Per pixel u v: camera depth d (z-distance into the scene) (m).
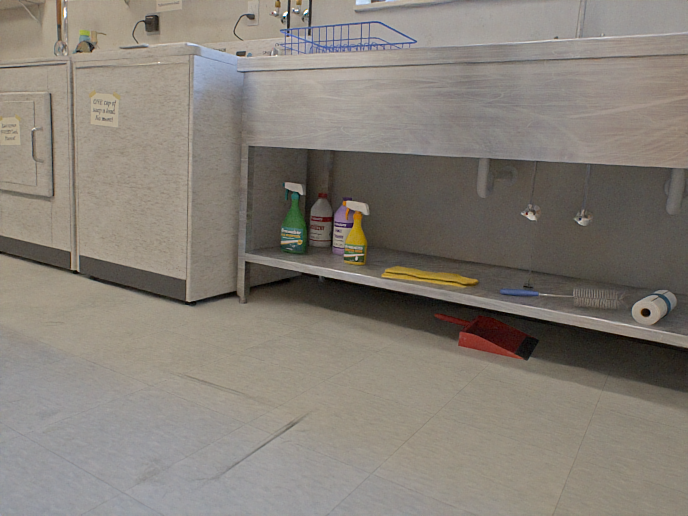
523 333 1.897
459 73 1.526
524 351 1.735
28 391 1.251
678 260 1.827
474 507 0.928
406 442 1.130
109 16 3.206
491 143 1.501
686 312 1.557
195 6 2.841
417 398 1.345
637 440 1.201
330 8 2.420
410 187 2.313
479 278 1.852
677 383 1.555
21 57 3.734
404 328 1.910
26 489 0.900
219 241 2.061
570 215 1.990
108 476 0.949
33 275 2.327
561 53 1.377
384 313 2.084
